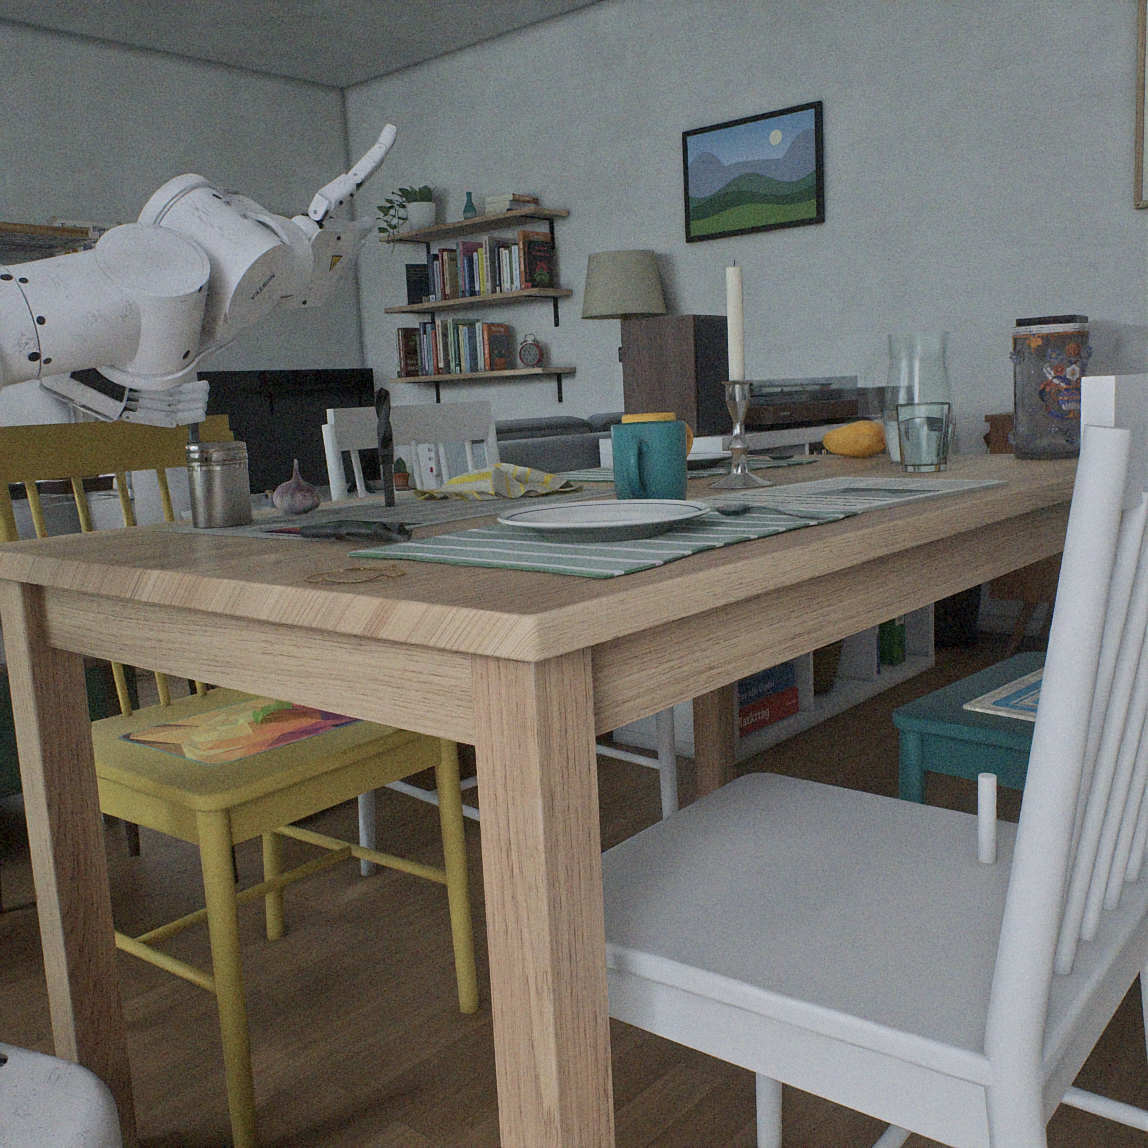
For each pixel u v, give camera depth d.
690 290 4.566
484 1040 1.595
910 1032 0.758
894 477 1.548
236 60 5.187
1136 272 3.499
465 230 5.184
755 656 0.973
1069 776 0.671
